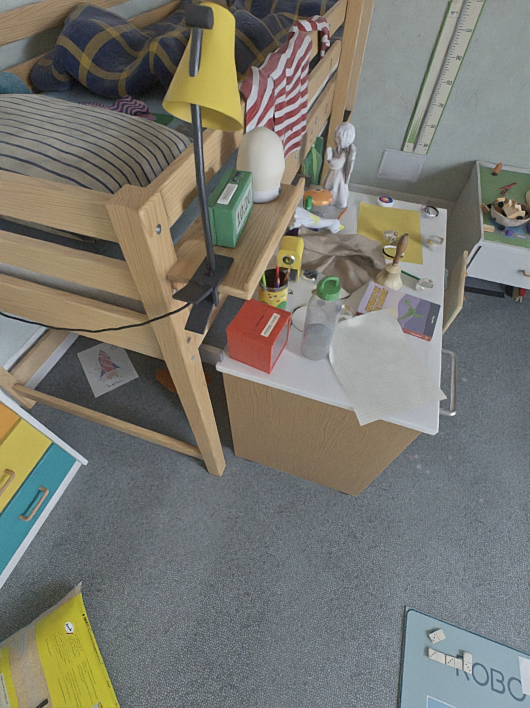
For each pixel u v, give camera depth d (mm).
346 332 881
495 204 1655
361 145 2125
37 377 1585
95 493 1323
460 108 1835
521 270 1613
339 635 1086
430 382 798
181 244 590
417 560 1210
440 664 1047
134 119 768
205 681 1019
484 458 1429
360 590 1156
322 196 1111
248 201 578
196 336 738
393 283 965
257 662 1046
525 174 1925
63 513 1280
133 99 1059
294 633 1088
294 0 1620
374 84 1873
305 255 1032
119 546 1220
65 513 1280
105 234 493
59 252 572
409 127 1964
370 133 2060
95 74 1089
